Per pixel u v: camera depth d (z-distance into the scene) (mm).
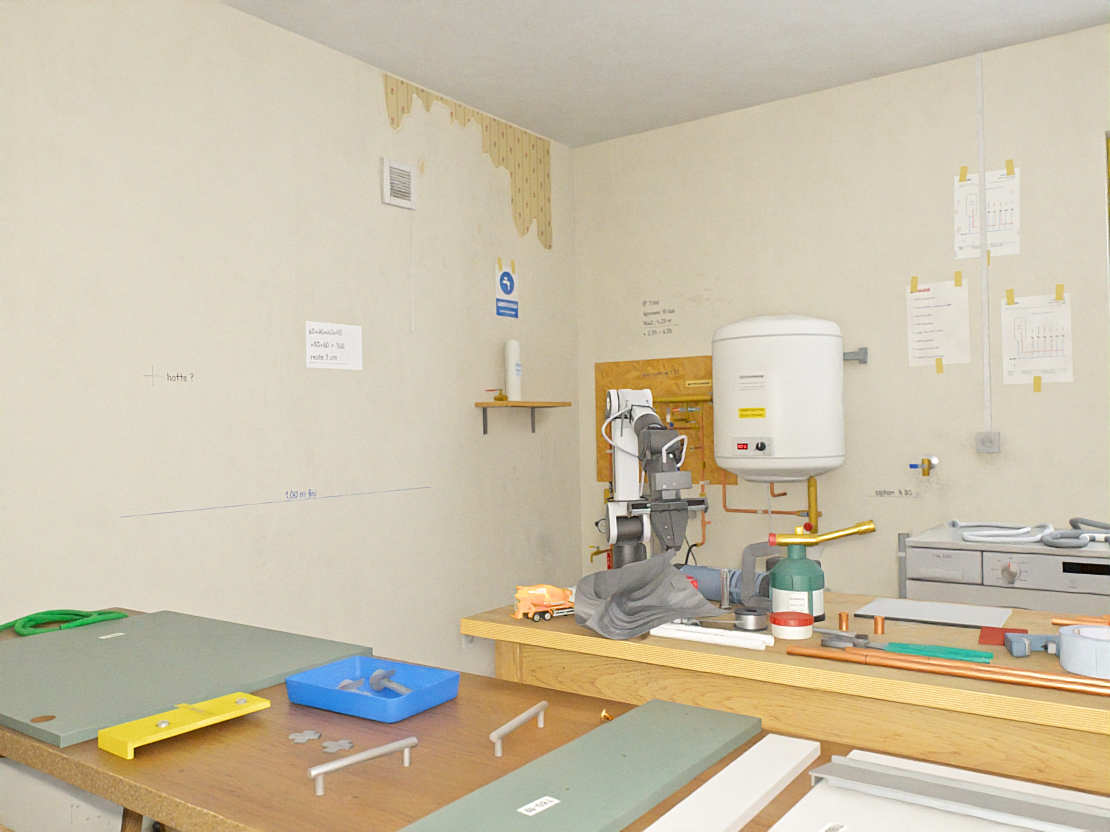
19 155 2250
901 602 1757
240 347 2751
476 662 3593
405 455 3303
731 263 3773
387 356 3242
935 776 1061
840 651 1371
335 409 3044
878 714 1325
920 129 3335
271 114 2862
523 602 1691
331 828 1017
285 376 2882
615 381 4085
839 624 1571
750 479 3303
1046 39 3096
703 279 3848
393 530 3246
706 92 3545
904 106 3368
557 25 2923
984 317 3199
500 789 1071
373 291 3195
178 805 1104
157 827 2425
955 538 2793
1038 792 1036
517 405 3576
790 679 1349
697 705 1495
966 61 3244
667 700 1528
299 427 2922
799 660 1375
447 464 3484
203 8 2675
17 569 2223
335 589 3026
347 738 1312
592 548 4178
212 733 1345
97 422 2392
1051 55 3087
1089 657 1256
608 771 1120
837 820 975
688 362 3872
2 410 2204
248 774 1182
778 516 3657
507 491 3777
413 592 3320
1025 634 1409
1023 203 3138
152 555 2507
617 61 3224
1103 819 950
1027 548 2604
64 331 2328
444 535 3461
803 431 3158
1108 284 2992
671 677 1523
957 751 1263
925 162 3325
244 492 2750
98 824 2369
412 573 3318
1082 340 3036
